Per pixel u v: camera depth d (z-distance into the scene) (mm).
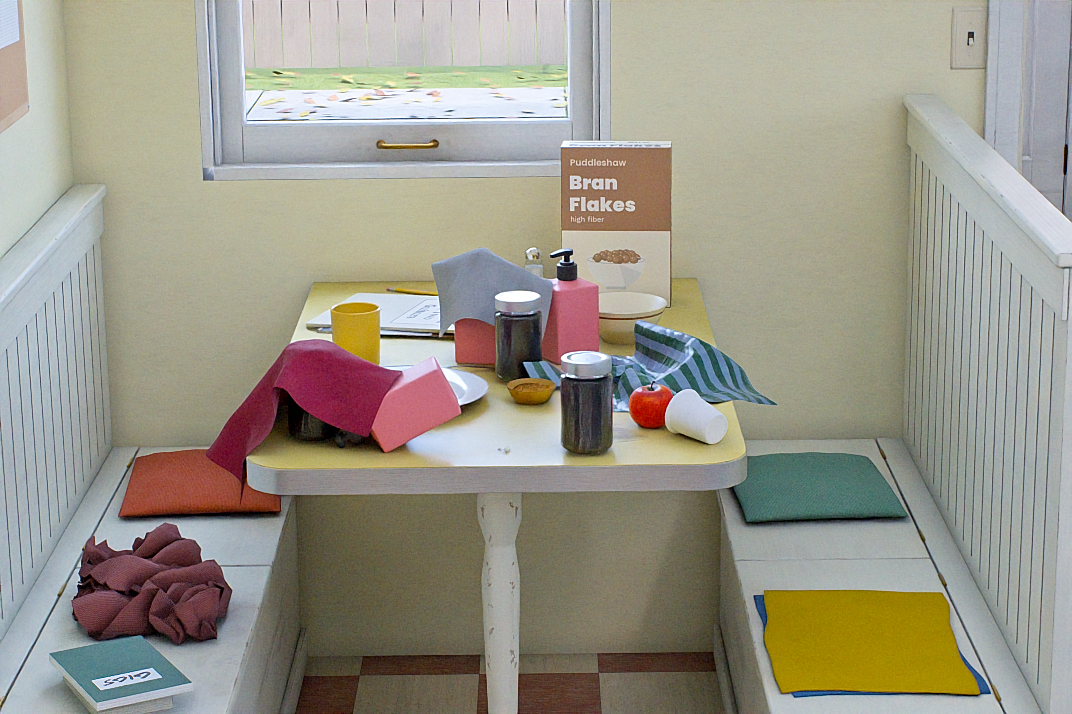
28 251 3888
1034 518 3362
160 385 4577
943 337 4104
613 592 4688
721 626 4637
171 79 4427
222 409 4590
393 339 4100
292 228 4500
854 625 3635
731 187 4483
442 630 4707
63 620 3702
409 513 4645
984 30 4405
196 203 4487
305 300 4536
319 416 3461
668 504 4642
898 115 4450
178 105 4440
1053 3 8318
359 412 3446
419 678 4606
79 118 4445
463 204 4490
